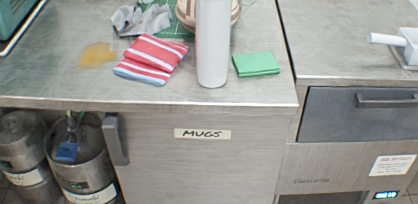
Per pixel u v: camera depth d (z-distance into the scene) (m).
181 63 0.869
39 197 1.311
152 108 0.771
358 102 0.888
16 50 0.864
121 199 1.326
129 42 0.921
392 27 1.081
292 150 1.036
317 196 1.254
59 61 0.842
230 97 0.790
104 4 1.067
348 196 1.271
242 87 0.818
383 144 1.049
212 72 0.777
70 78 0.797
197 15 0.710
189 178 0.968
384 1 1.218
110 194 1.244
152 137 0.860
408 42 0.919
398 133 1.020
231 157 0.919
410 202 1.508
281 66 0.887
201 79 0.800
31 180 1.241
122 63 0.841
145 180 0.968
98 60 0.856
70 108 0.761
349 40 1.001
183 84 0.812
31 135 1.167
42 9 1.031
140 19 0.951
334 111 0.944
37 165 1.231
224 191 1.014
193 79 0.827
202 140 0.873
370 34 0.913
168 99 0.771
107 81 0.800
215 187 0.999
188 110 0.779
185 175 0.959
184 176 0.961
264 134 0.871
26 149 1.164
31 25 0.959
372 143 1.042
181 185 0.988
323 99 0.915
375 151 1.068
